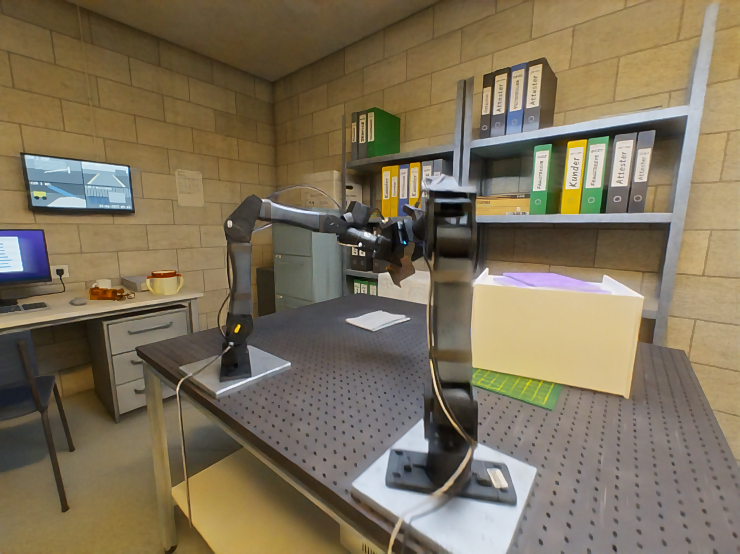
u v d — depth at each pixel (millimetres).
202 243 2830
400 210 2005
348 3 2030
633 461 559
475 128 1957
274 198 3332
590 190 1371
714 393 1424
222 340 1125
